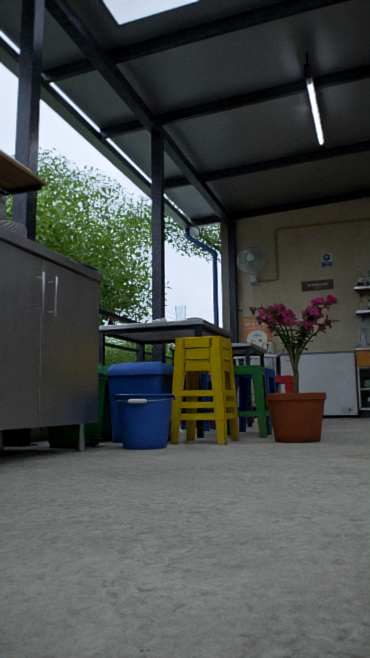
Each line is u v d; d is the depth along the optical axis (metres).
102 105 5.124
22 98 3.193
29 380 2.088
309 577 0.661
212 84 4.905
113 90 4.897
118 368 3.093
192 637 0.495
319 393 2.869
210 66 4.641
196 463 1.958
